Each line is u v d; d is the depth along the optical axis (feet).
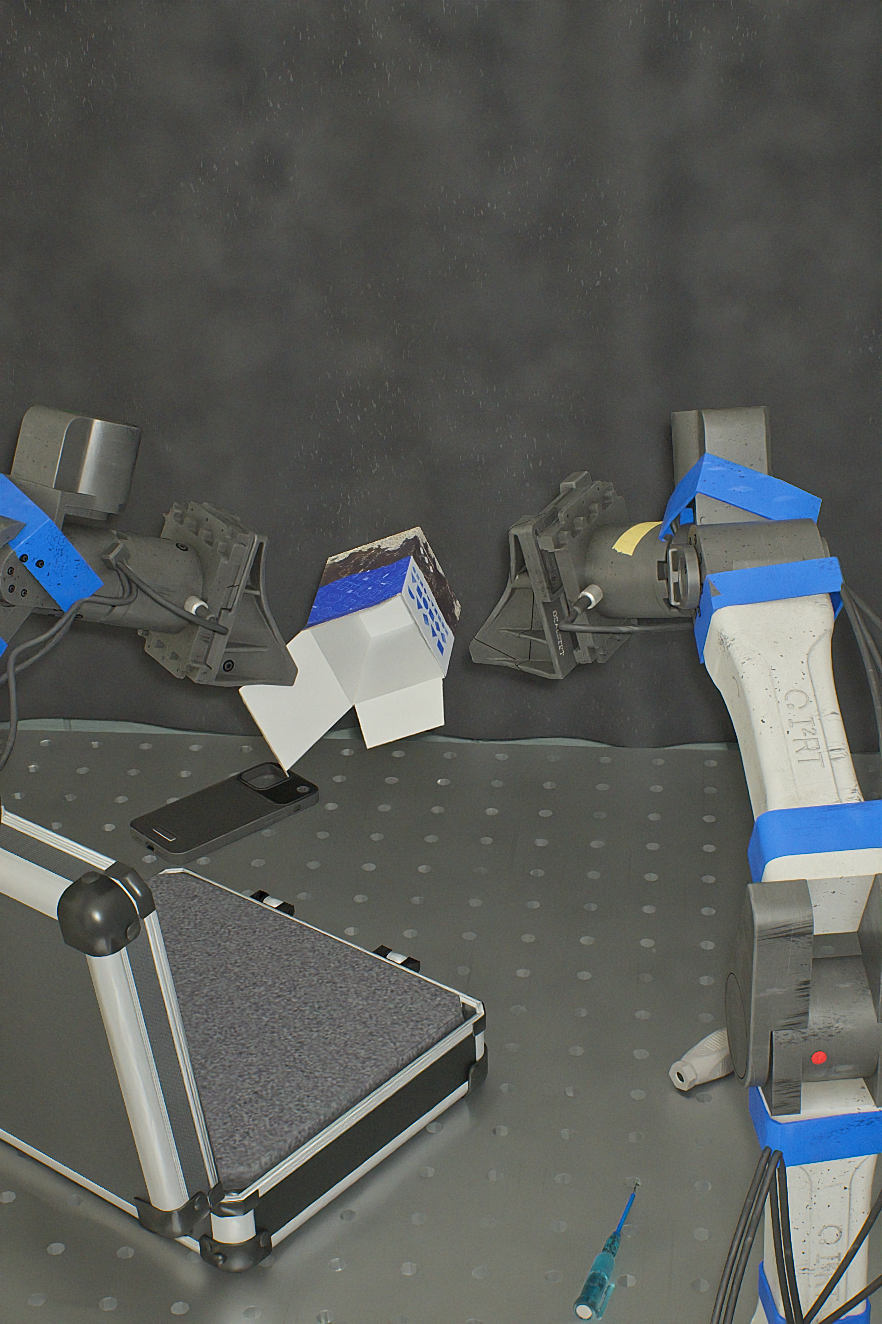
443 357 6.834
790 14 6.279
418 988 5.760
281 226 6.738
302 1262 5.263
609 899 6.558
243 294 6.814
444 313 6.770
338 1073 5.450
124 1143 4.907
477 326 6.777
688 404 6.834
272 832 6.955
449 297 6.744
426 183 6.600
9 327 7.005
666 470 6.914
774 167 6.477
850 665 7.120
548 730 7.402
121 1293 5.191
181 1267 5.261
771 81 6.372
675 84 6.406
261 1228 5.212
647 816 6.955
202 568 4.614
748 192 6.526
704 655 4.161
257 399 6.960
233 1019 5.650
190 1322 5.103
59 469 4.358
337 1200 5.449
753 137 6.452
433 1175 5.518
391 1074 5.487
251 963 5.869
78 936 4.540
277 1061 5.496
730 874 6.655
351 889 6.646
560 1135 5.652
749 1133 5.621
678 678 7.237
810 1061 3.800
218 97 6.556
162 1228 4.972
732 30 6.332
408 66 6.457
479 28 6.388
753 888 3.690
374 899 6.596
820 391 6.733
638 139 6.462
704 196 6.553
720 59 6.374
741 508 4.260
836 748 3.873
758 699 3.934
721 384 6.801
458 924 6.469
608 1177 5.493
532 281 6.719
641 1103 5.737
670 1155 5.557
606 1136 5.628
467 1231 5.339
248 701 4.845
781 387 6.764
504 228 6.645
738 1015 3.855
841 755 3.865
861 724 7.215
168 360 6.928
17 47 6.586
